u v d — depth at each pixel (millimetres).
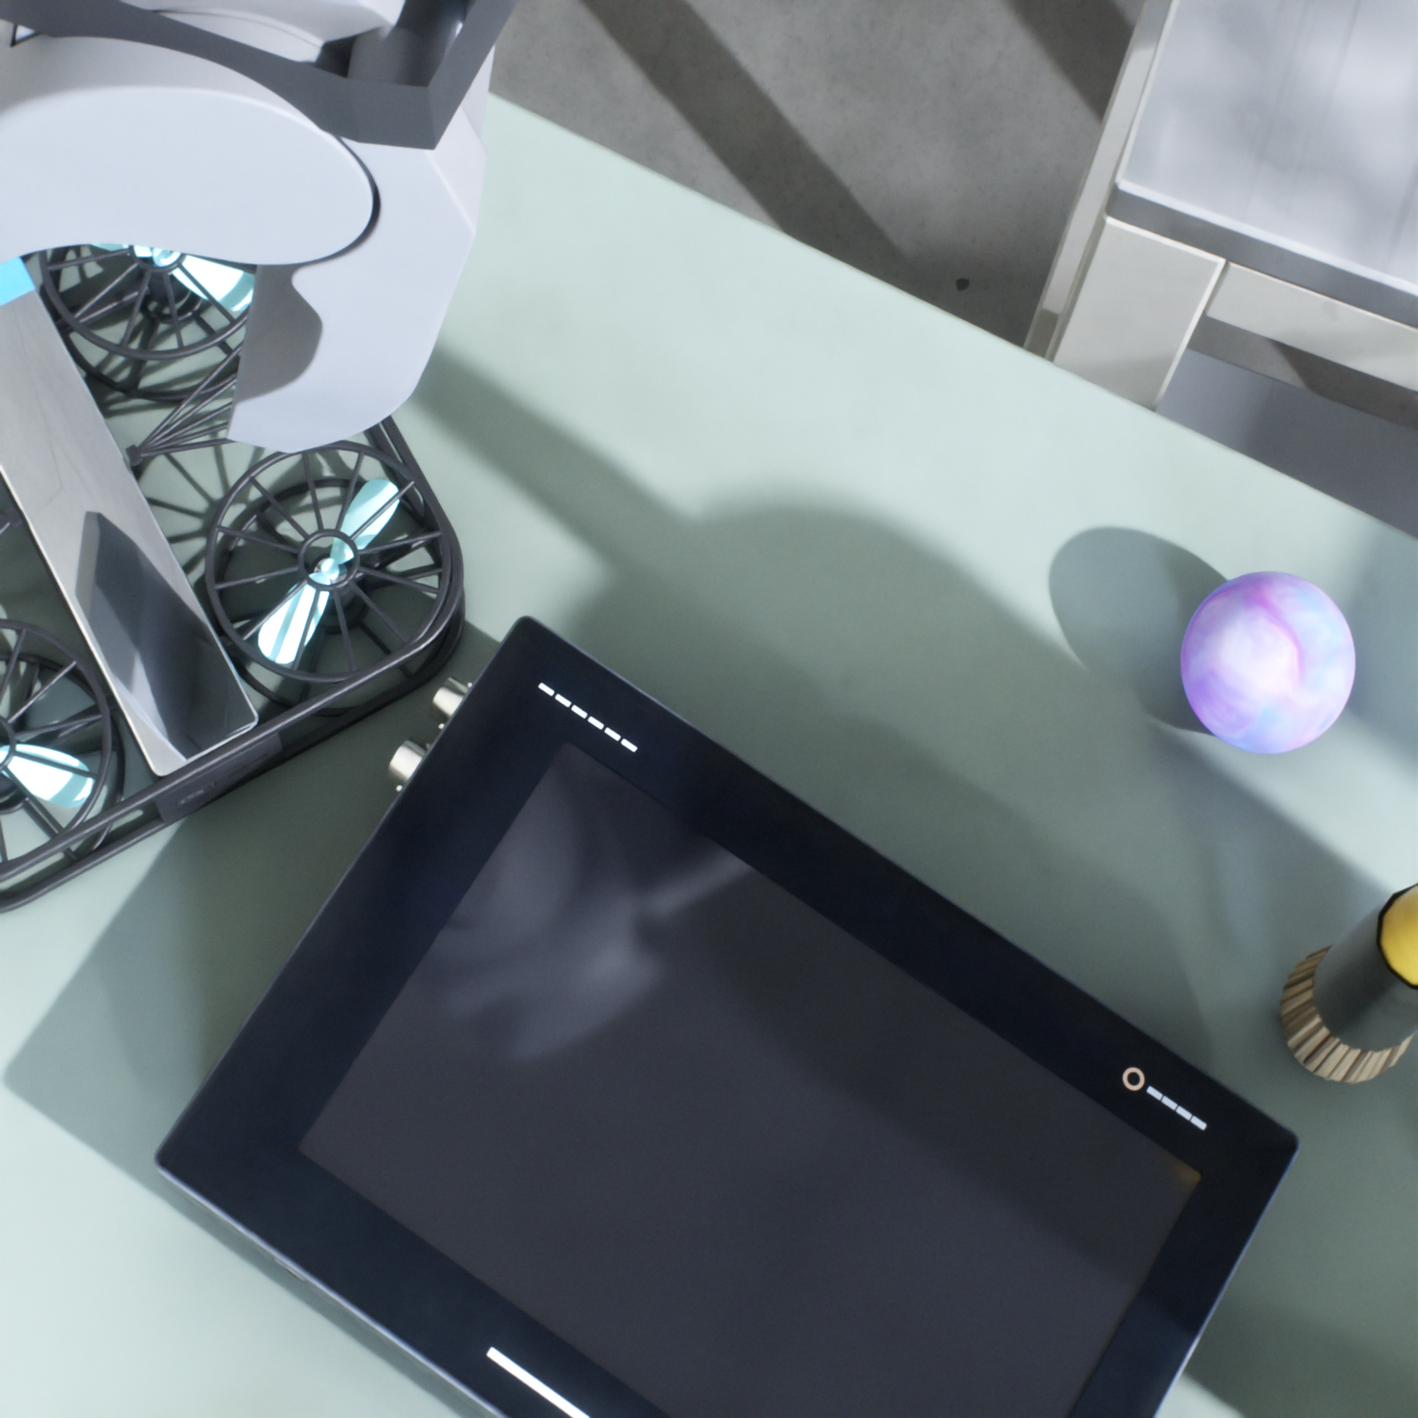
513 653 572
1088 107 1656
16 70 401
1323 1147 584
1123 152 702
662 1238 539
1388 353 720
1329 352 729
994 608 616
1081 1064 553
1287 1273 576
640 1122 545
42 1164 567
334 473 616
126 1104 572
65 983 578
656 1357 532
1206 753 609
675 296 634
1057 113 1654
